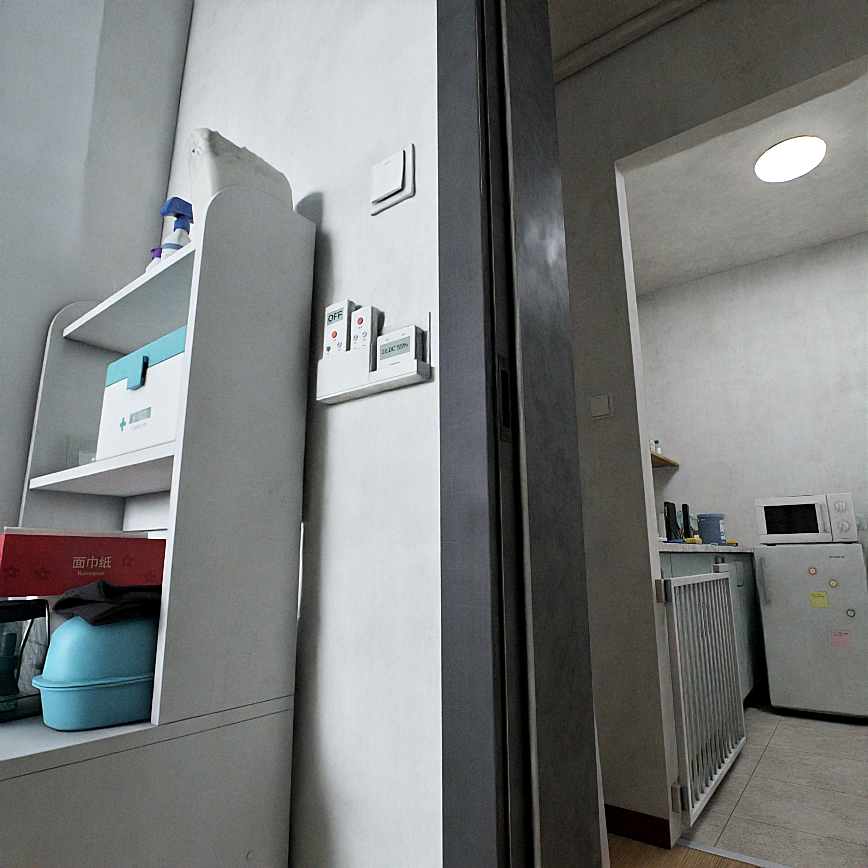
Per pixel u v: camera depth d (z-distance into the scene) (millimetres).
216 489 702
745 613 2989
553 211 837
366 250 839
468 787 565
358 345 777
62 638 593
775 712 2800
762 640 3264
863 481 3091
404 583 685
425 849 603
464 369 661
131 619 633
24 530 711
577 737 665
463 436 645
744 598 3022
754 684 2942
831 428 3229
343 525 769
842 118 2415
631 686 1641
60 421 1083
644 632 1645
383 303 795
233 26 1293
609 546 1755
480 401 639
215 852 634
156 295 934
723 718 2015
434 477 683
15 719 618
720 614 2192
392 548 706
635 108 1956
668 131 1863
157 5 1398
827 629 2662
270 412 785
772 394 3453
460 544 622
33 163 1121
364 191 867
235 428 736
